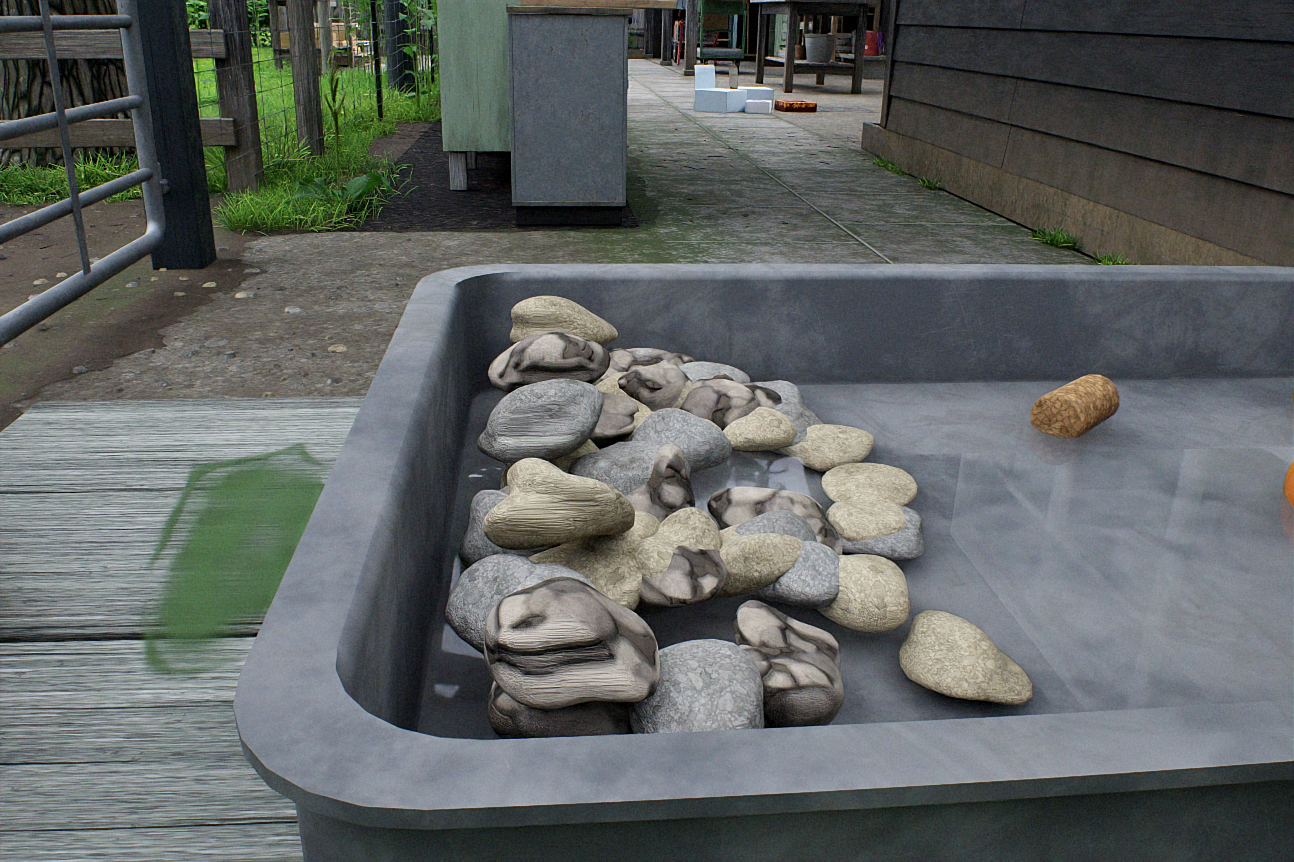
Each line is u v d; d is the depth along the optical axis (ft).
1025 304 1.699
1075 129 9.795
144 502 1.471
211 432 1.719
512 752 0.567
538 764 0.559
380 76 19.030
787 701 0.806
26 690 1.057
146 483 1.530
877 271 1.668
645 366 1.506
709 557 1.009
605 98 9.895
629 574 0.964
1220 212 7.690
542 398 1.129
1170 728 0.595
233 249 9.100
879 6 39.450
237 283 7.976
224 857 0.855
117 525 1.403
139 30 7.406
